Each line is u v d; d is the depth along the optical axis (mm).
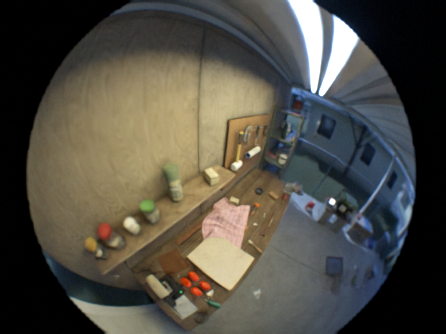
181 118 486
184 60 326
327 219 1786
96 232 308
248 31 397
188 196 626
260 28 355
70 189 181
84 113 158
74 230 193
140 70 236
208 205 1107
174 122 469
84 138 194
